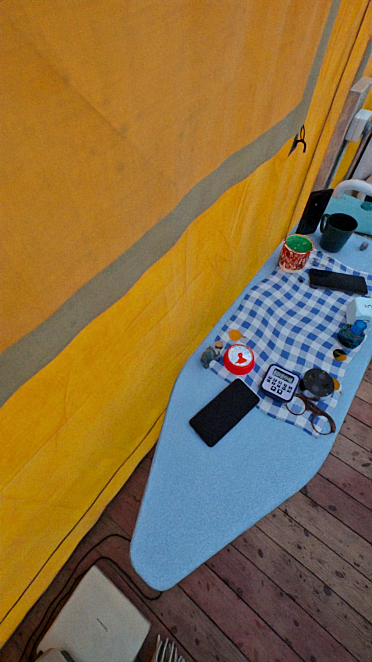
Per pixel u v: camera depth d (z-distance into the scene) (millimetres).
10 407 480
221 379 739
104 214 416
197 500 598
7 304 358
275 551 1253
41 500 744
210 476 622
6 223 306
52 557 1054
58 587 1208
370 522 1303
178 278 752
